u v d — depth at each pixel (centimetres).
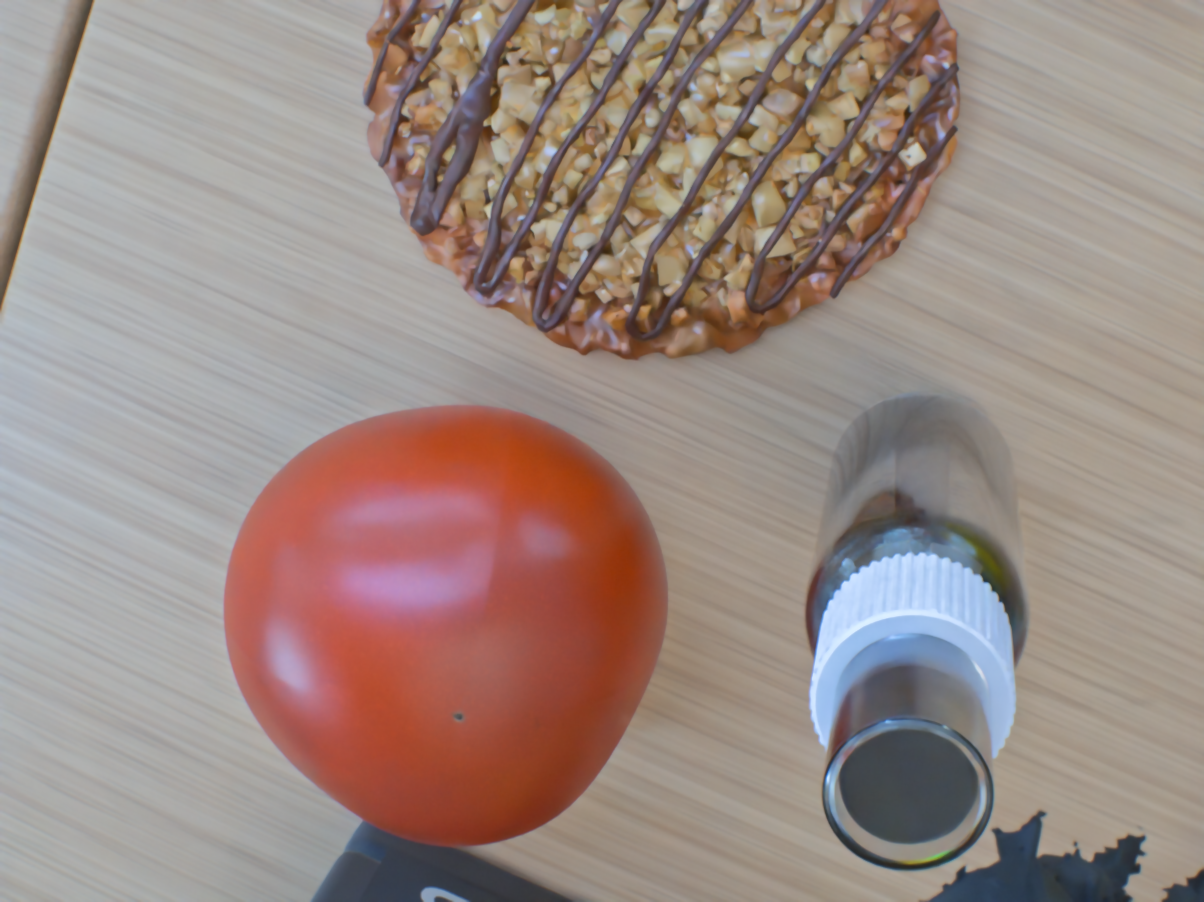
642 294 28.1
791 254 27.7
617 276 28.2
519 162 27.8
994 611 21.5
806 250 27.6
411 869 30.6
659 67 27.0
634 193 27.6
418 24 27.8
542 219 28.3
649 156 27.5
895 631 20.5
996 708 20.6
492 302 28.8
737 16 26.6
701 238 27.7
